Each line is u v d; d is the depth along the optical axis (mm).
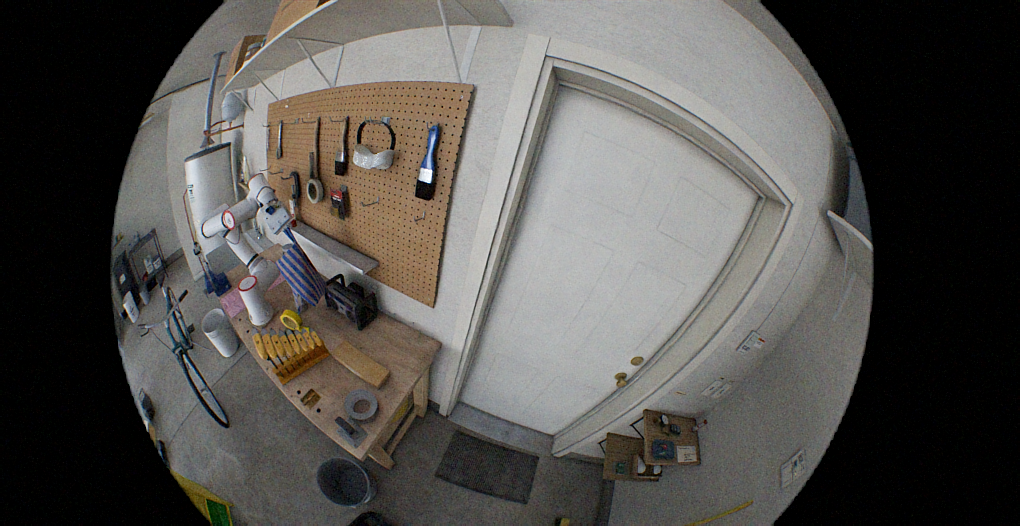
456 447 1315
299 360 691
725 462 409
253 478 481
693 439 682
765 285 423
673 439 699
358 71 543
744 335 524
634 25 275
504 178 592
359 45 483
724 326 537
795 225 286
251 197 534
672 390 756
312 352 746
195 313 1086
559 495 1090
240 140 976
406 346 972
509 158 562
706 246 603
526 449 1399
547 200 747
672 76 318
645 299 781
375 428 635
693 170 518
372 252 883
